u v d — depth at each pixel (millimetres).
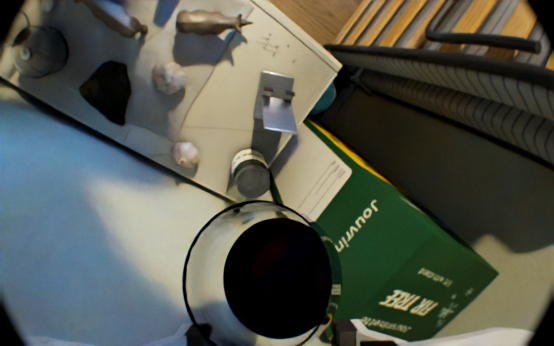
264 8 470
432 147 769
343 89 1372
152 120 518
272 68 519
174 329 303
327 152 667
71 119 508
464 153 672
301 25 1214
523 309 409
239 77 515
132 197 448
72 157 425
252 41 491
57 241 292
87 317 248
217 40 477
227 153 580
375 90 960
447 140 735
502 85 342
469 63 365
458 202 627
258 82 526
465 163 657
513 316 419
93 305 263
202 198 593
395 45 590
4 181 296
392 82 798
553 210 438
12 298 206
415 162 798
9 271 223
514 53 310
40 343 78
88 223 345
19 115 408
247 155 540
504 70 310
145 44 456
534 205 476
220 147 571
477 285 444
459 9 459
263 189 522
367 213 466
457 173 664
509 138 471
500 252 497
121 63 448
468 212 595
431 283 403
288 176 796
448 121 672
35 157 367
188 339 118
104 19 383
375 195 469
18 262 238
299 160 780
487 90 388
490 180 582
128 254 349
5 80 446
